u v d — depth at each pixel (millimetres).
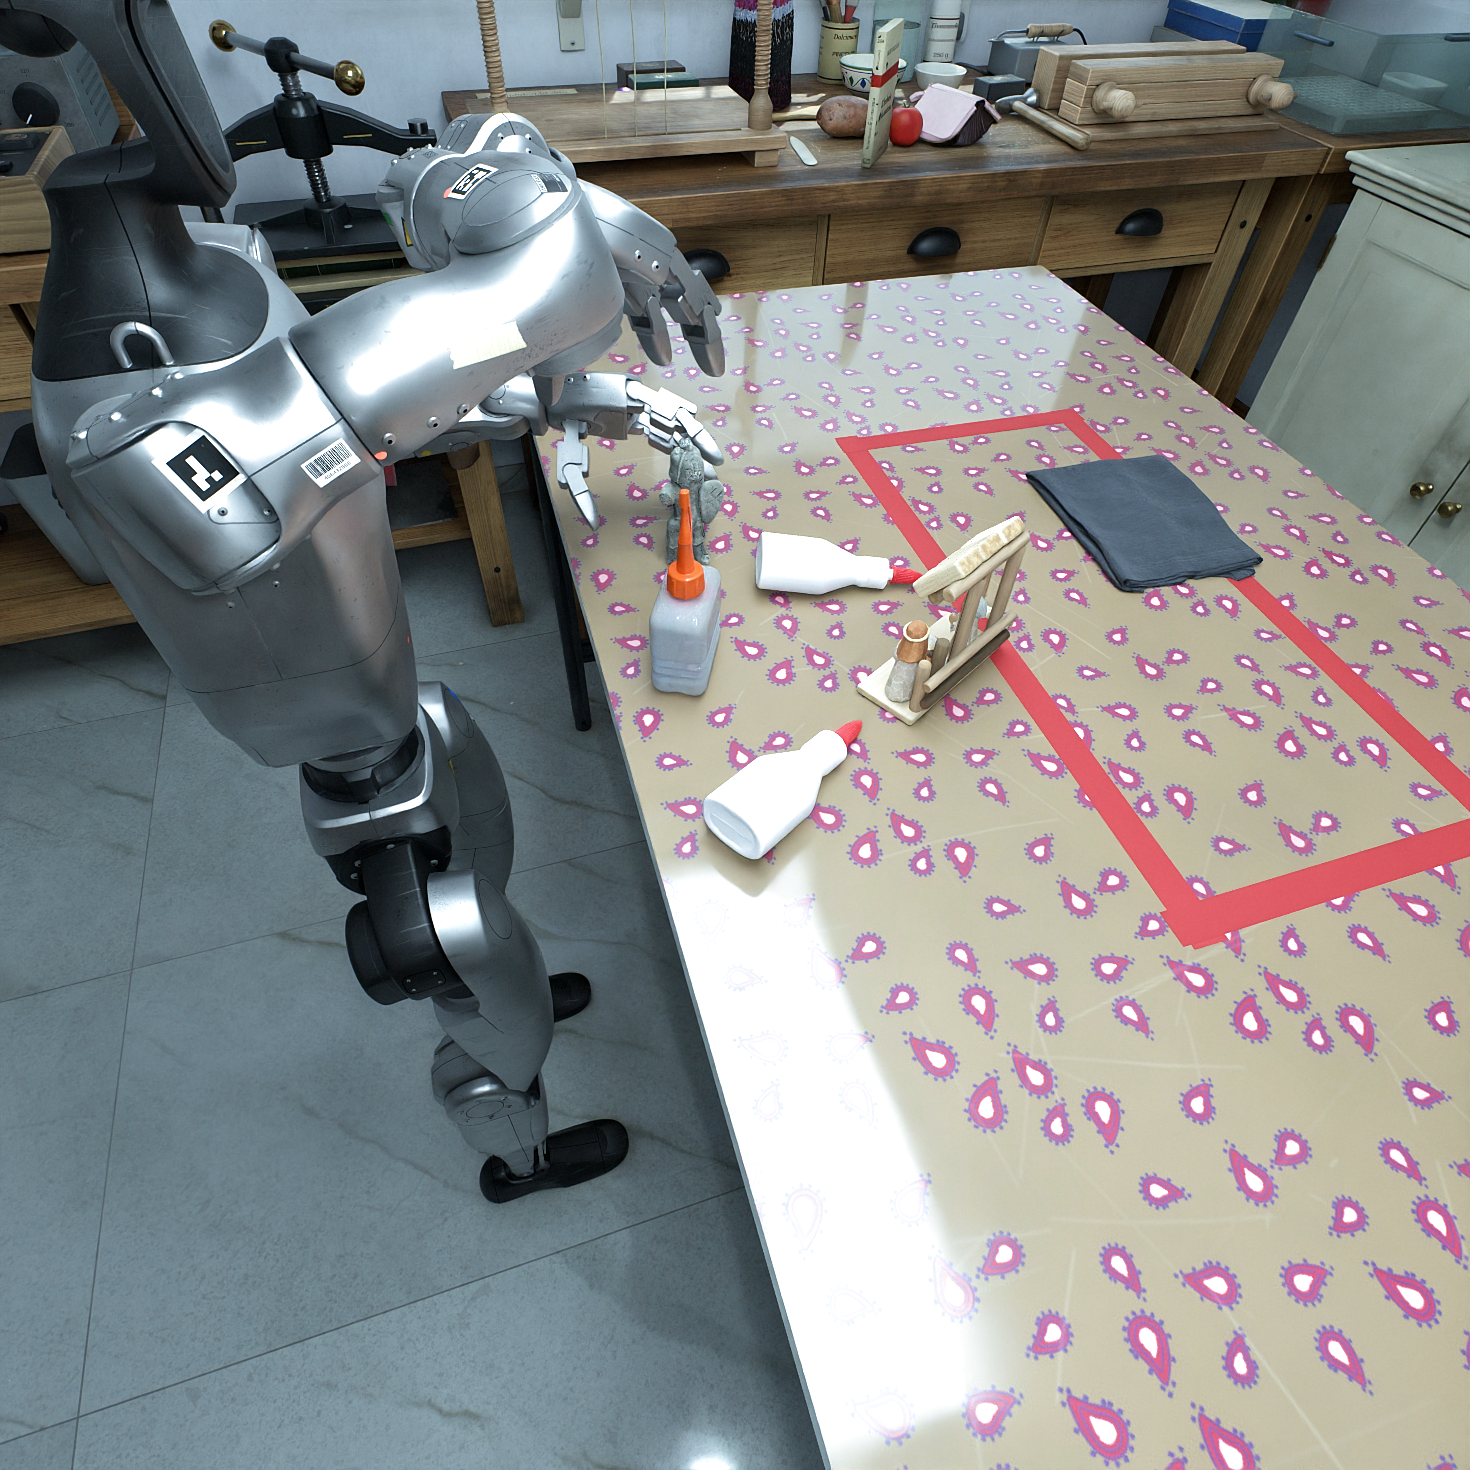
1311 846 640
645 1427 1037
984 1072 524
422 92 1652
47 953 1412
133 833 1569
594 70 1712
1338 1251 465
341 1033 1341
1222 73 1577
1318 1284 454
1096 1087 519
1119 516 887
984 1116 507
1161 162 1496
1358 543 893
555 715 1787
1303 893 613
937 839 635
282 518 373
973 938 583
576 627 1559
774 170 1385
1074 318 1230
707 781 664
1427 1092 522
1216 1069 529
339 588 492
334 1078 1295
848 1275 452
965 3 1791
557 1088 1296
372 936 685
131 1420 1025
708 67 1768
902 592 819
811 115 1574
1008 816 650
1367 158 1539
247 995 1376
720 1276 1142
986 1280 452
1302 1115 512
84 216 392
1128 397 1082
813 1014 545
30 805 1603
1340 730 718
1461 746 710
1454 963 580
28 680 1810
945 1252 460
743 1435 1034
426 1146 1237
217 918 1463
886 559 807
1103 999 557
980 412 1046
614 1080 1306
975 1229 468
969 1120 505
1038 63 1616
